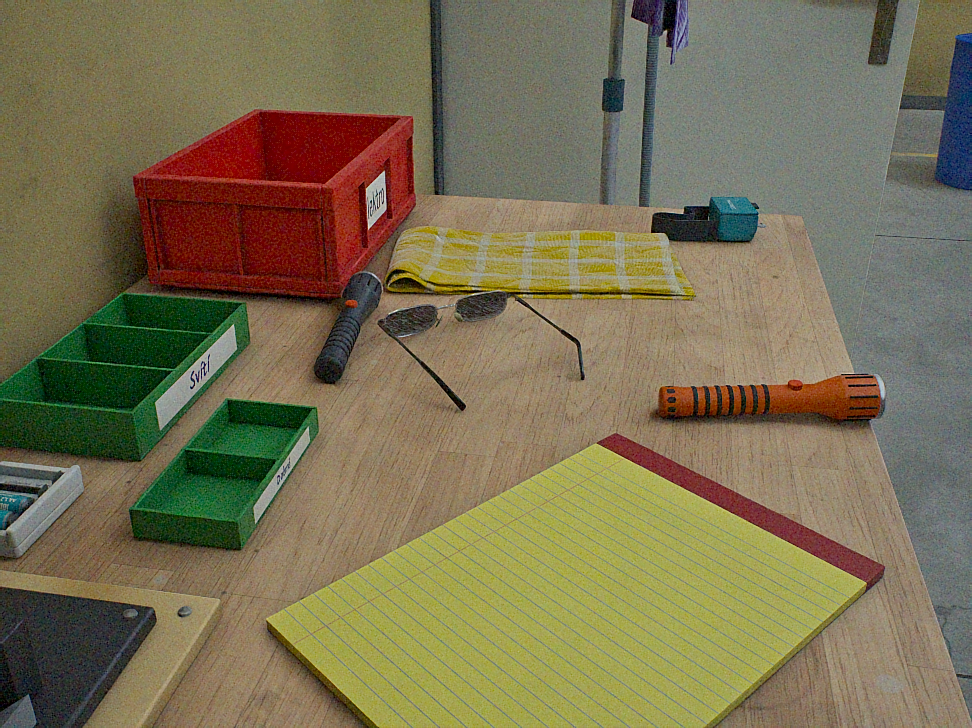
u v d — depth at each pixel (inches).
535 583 22.27
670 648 20.41
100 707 18.76
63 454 27.78
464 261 40.94
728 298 37.99
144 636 20.28
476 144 91.83
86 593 21.72
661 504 25.06
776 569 22.73
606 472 26.39
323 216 35.57
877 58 79.81
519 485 25.83
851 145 83.40
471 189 93.94
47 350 30.29
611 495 25.42
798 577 22.47
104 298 38.06
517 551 23.32
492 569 22.72
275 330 35.31
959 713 19.25
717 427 29.16
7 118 31.56
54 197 34.37
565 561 22.98
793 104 83.14
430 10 85.17
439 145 90.90
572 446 28.19
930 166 183.12
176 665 19.77
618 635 20.76
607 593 21.97
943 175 172.32
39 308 34.05
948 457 92.04
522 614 21.34
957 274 133.94
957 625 71.51
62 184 34.76
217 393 31.04
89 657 19.30
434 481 26.57
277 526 24.73
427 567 22.78
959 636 70.48
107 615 20.39
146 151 40.24
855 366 108.98
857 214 85.78
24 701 17.41
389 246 43.23
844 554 23.20
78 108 35.33
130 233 39.55
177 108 42.49
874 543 24.12
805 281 39.57
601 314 36.60
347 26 63.79
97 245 37.27
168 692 19.41
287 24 53.83
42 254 33.96
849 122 82.63
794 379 29.39
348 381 31.78
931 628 21.41
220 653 20.71
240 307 33.29
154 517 23.90
